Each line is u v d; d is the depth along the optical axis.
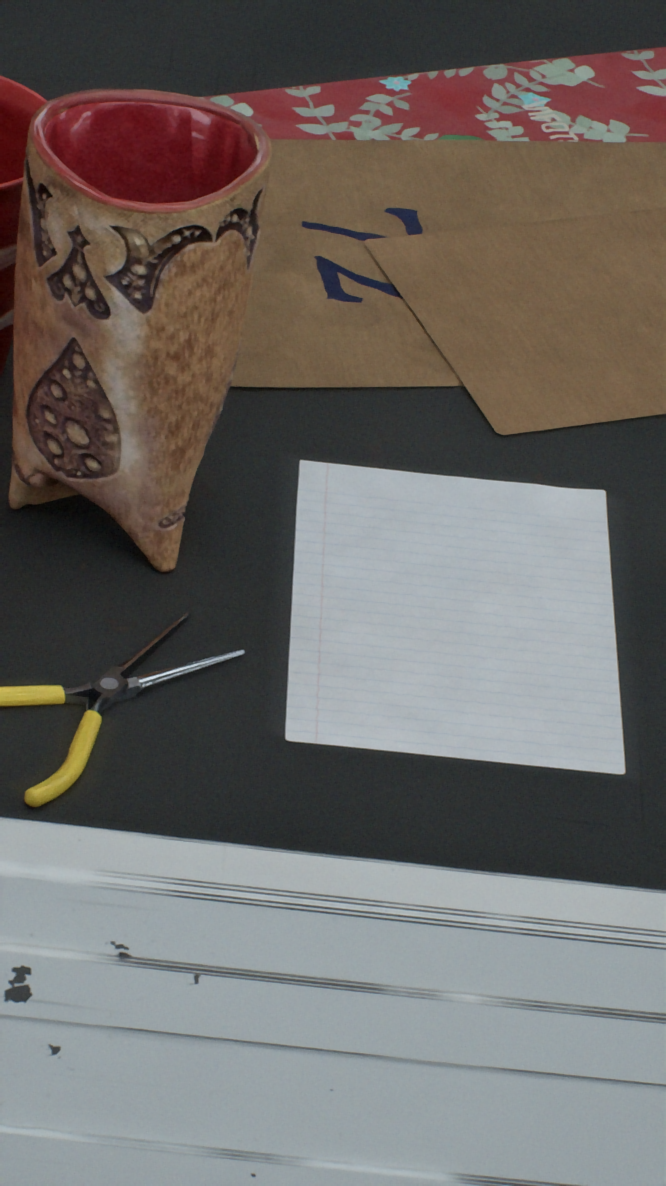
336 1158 1.096
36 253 1.486
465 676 1.530
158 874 1.032
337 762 1.473
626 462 1.680
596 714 1.519
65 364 1.498
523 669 1.539
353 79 1.958
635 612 1.583
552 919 1.036
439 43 2.006
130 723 1.478
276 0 2.025
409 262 1.797
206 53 1.963
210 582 1.564
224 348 1.506
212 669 1.514
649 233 1.851
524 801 1.467
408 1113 1.083
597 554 1.615
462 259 1.807
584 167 1.903
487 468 1.662
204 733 1.478
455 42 2.009
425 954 1.041
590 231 1.845
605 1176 1.097
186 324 1.474
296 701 1.502
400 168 1.878
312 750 1.477
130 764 1.456
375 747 1.483
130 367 1.482
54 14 1.980
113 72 1.933
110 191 1.537
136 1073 1.076
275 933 1.038
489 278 1.795
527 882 1.048
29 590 1.544
